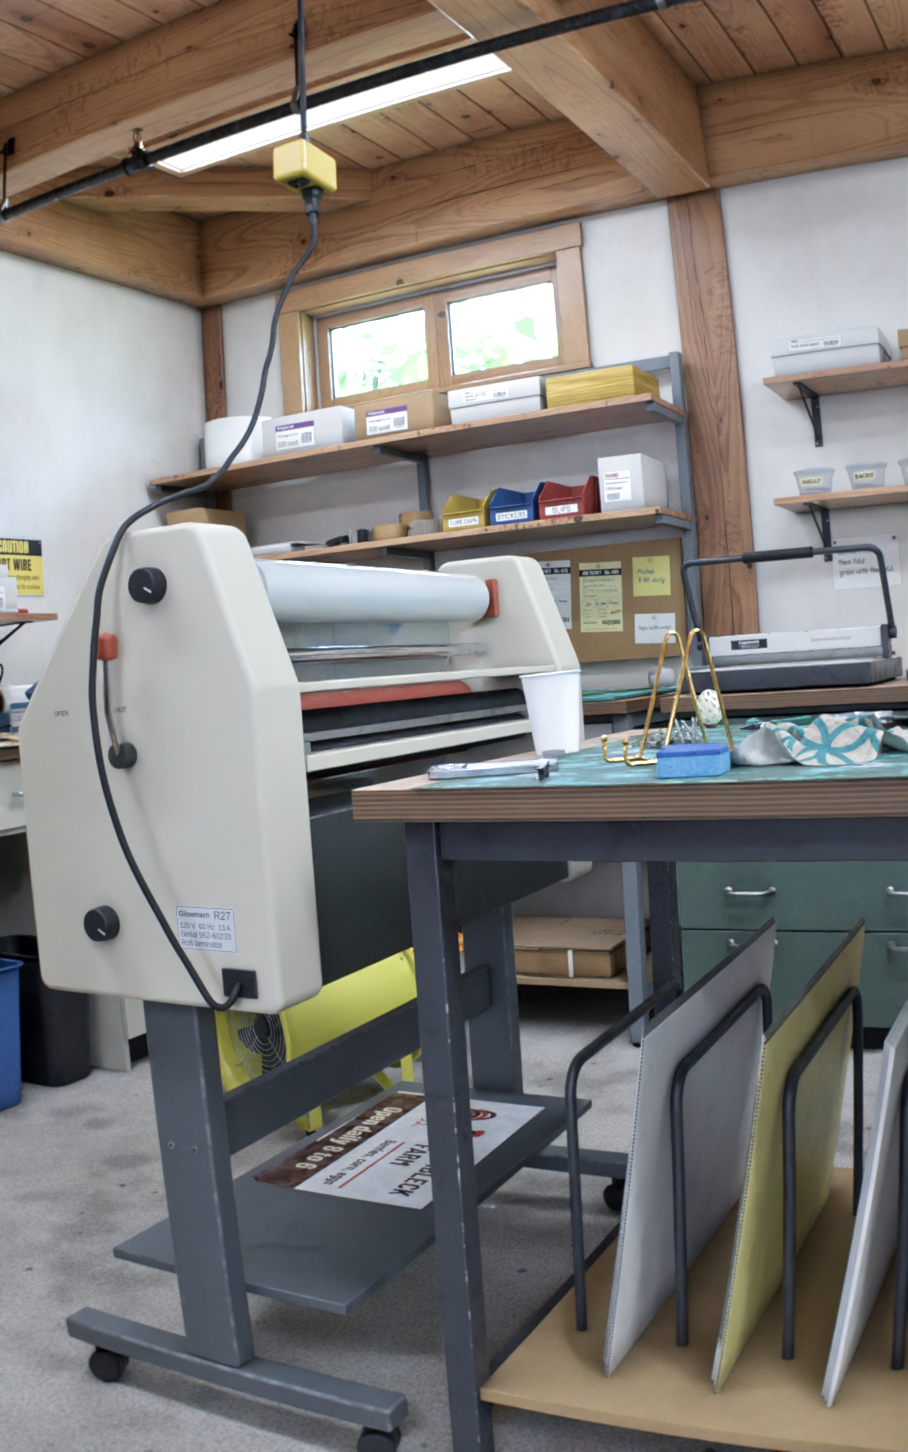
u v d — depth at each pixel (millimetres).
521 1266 2017
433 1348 1759
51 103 3182
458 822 1395
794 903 3006
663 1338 1512
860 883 2927
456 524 3785
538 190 3860
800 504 3438
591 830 1321
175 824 1486
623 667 3944
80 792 1557
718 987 1649
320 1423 1561
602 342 3910
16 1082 2974
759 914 3049
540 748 1728
